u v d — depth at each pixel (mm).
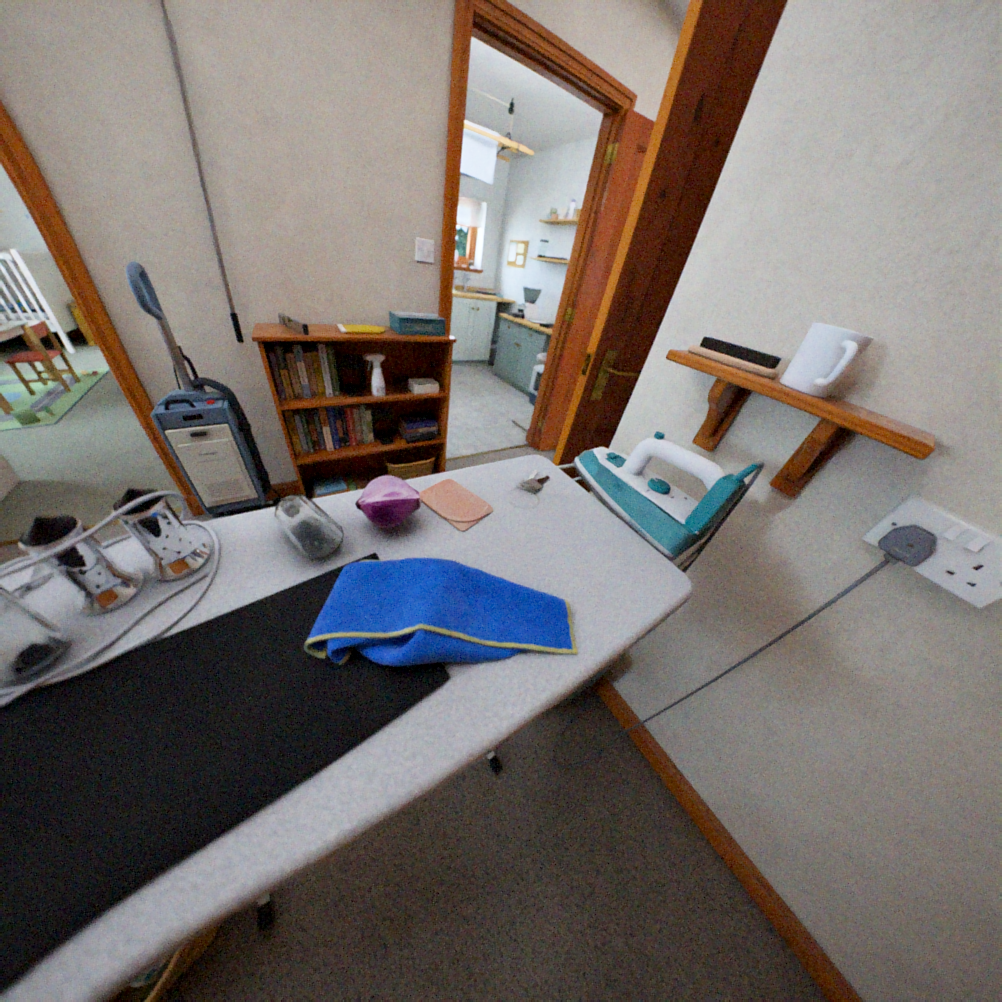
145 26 635
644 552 434
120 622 249
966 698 349
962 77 269
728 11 447
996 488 307
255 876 153
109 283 863
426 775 208
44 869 135
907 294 338
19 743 169
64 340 2726
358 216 1109
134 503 241
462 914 604
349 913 579
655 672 835
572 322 1885
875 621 426
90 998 115
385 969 522
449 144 1095
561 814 778
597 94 1237
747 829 663
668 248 707
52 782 159
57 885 132
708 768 736
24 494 1316
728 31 464
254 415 1329
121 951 123
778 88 382
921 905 412
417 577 322
